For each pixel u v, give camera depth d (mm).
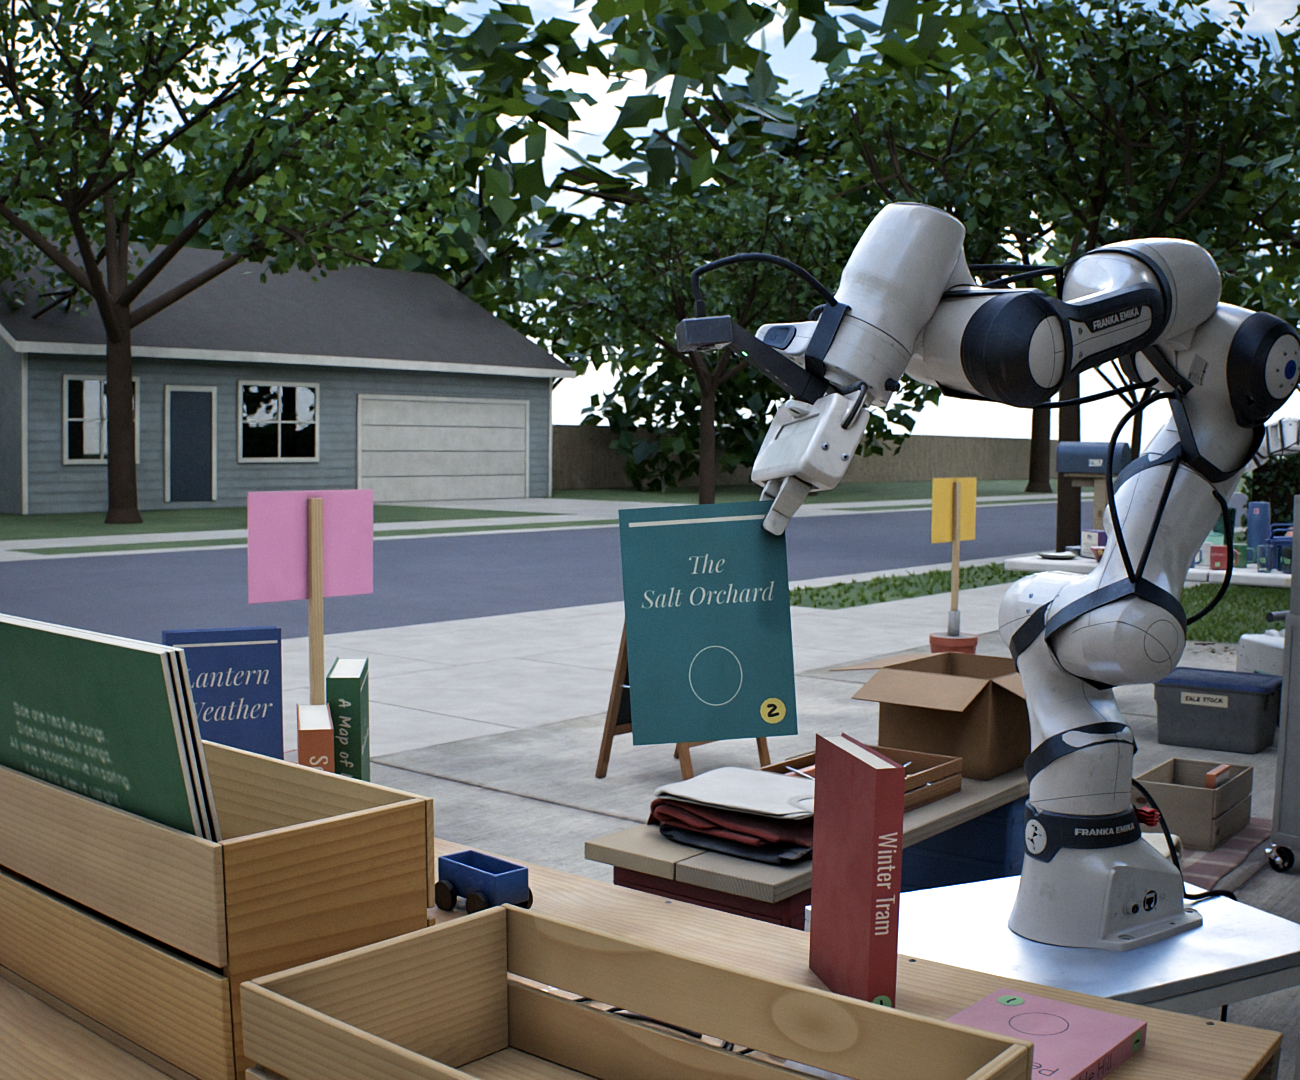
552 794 5050
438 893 1429
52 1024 1081
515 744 5899
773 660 1246
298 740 1316
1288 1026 2867
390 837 1062
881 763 1150
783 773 3231
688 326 1233
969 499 6998
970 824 3423
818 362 1242
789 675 1246
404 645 8782
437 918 1398
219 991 948
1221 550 5675
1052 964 1441
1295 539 3959
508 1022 1060
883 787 1119
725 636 1247
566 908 1439
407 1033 980
